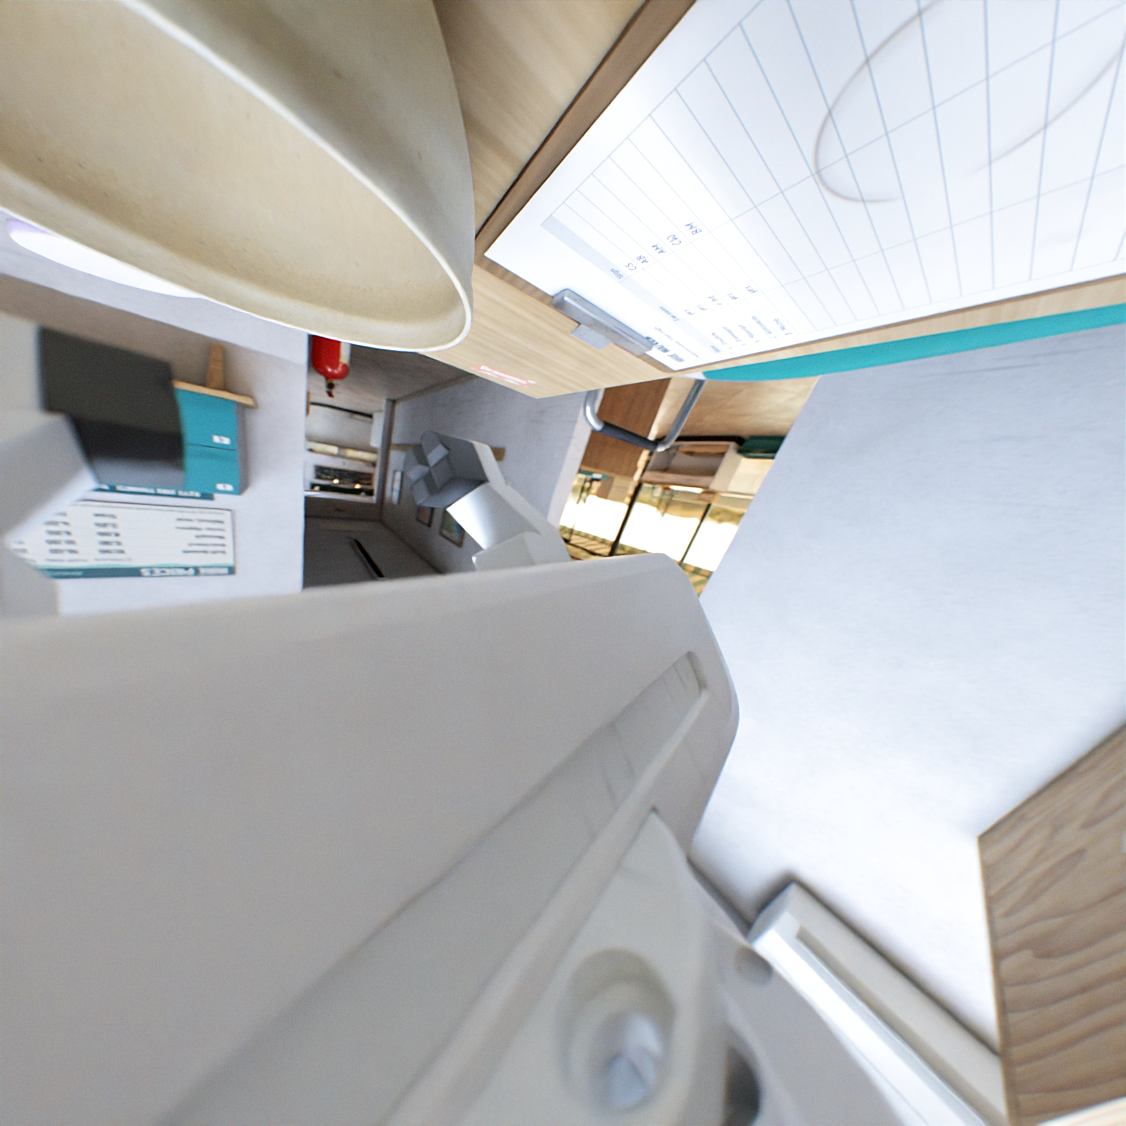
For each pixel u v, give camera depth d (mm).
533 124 131
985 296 171
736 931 65
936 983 805
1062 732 675
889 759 868
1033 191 120
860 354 497
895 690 859
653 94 112
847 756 932
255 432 1295
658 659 75
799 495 1020
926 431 818
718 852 1210
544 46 107
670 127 120
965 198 126
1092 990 395
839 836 946
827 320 212
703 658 93
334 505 5016
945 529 795
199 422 1037
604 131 126
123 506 1179
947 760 792
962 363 775
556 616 57
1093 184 115
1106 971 396
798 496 1022
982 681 752
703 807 63
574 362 365
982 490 752
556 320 280
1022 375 712
